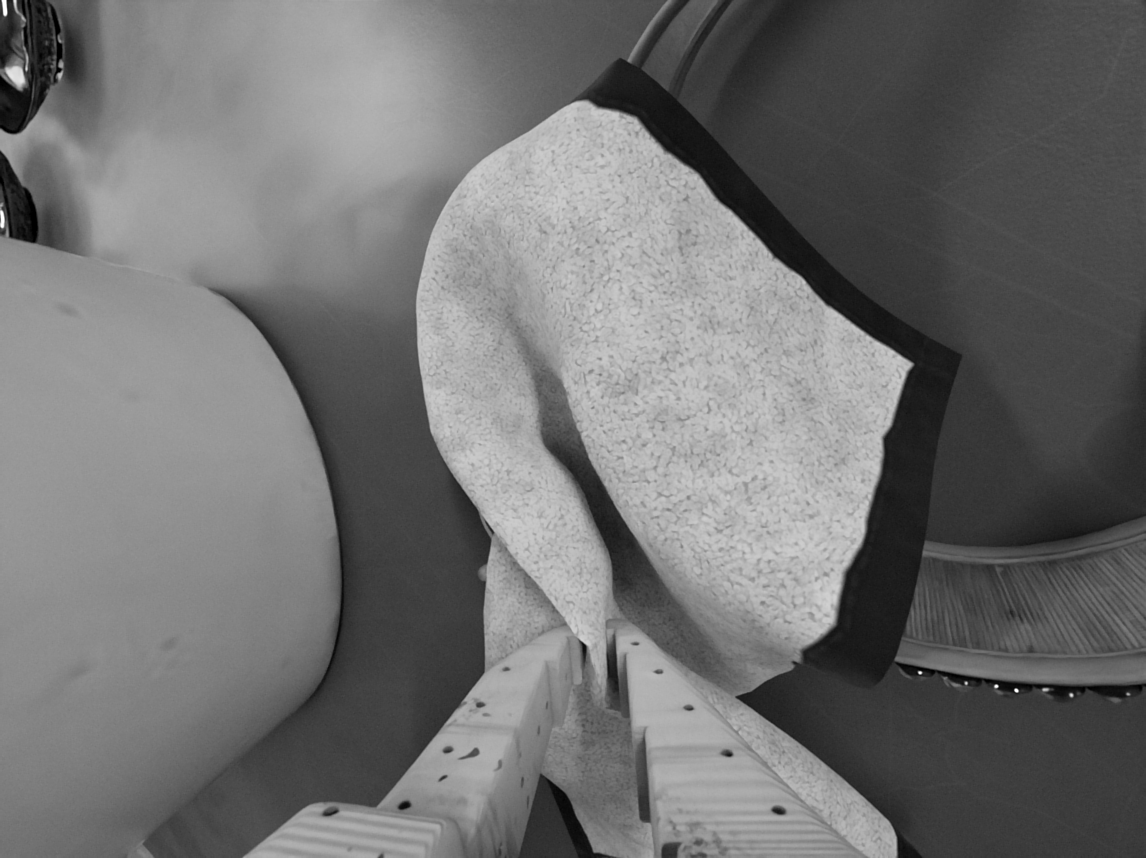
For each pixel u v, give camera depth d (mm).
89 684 136
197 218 249
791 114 107
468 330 120
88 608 136
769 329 88
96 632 137
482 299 118
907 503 78
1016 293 92
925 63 94
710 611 90
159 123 255
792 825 53
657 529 81
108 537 142
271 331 228
